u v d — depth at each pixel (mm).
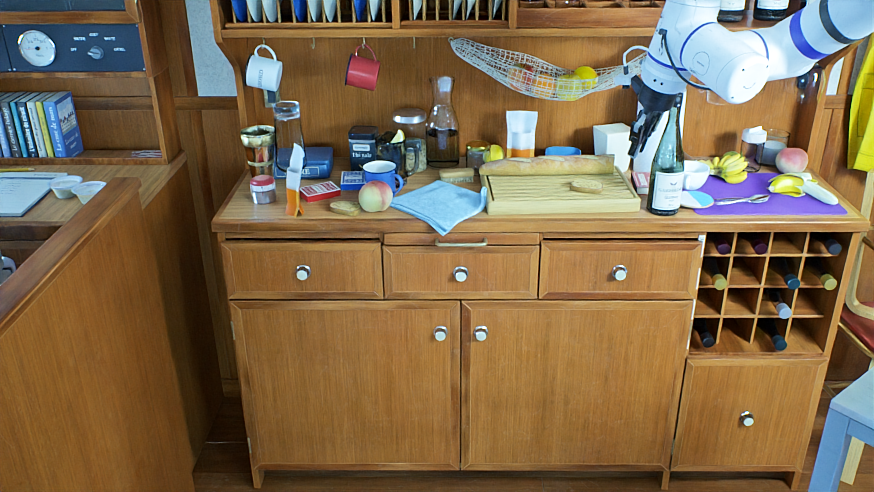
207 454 2503
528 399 2193
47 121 2223
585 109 2290
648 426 2229
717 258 2161
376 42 2212
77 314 1484
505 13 2103
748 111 2287
